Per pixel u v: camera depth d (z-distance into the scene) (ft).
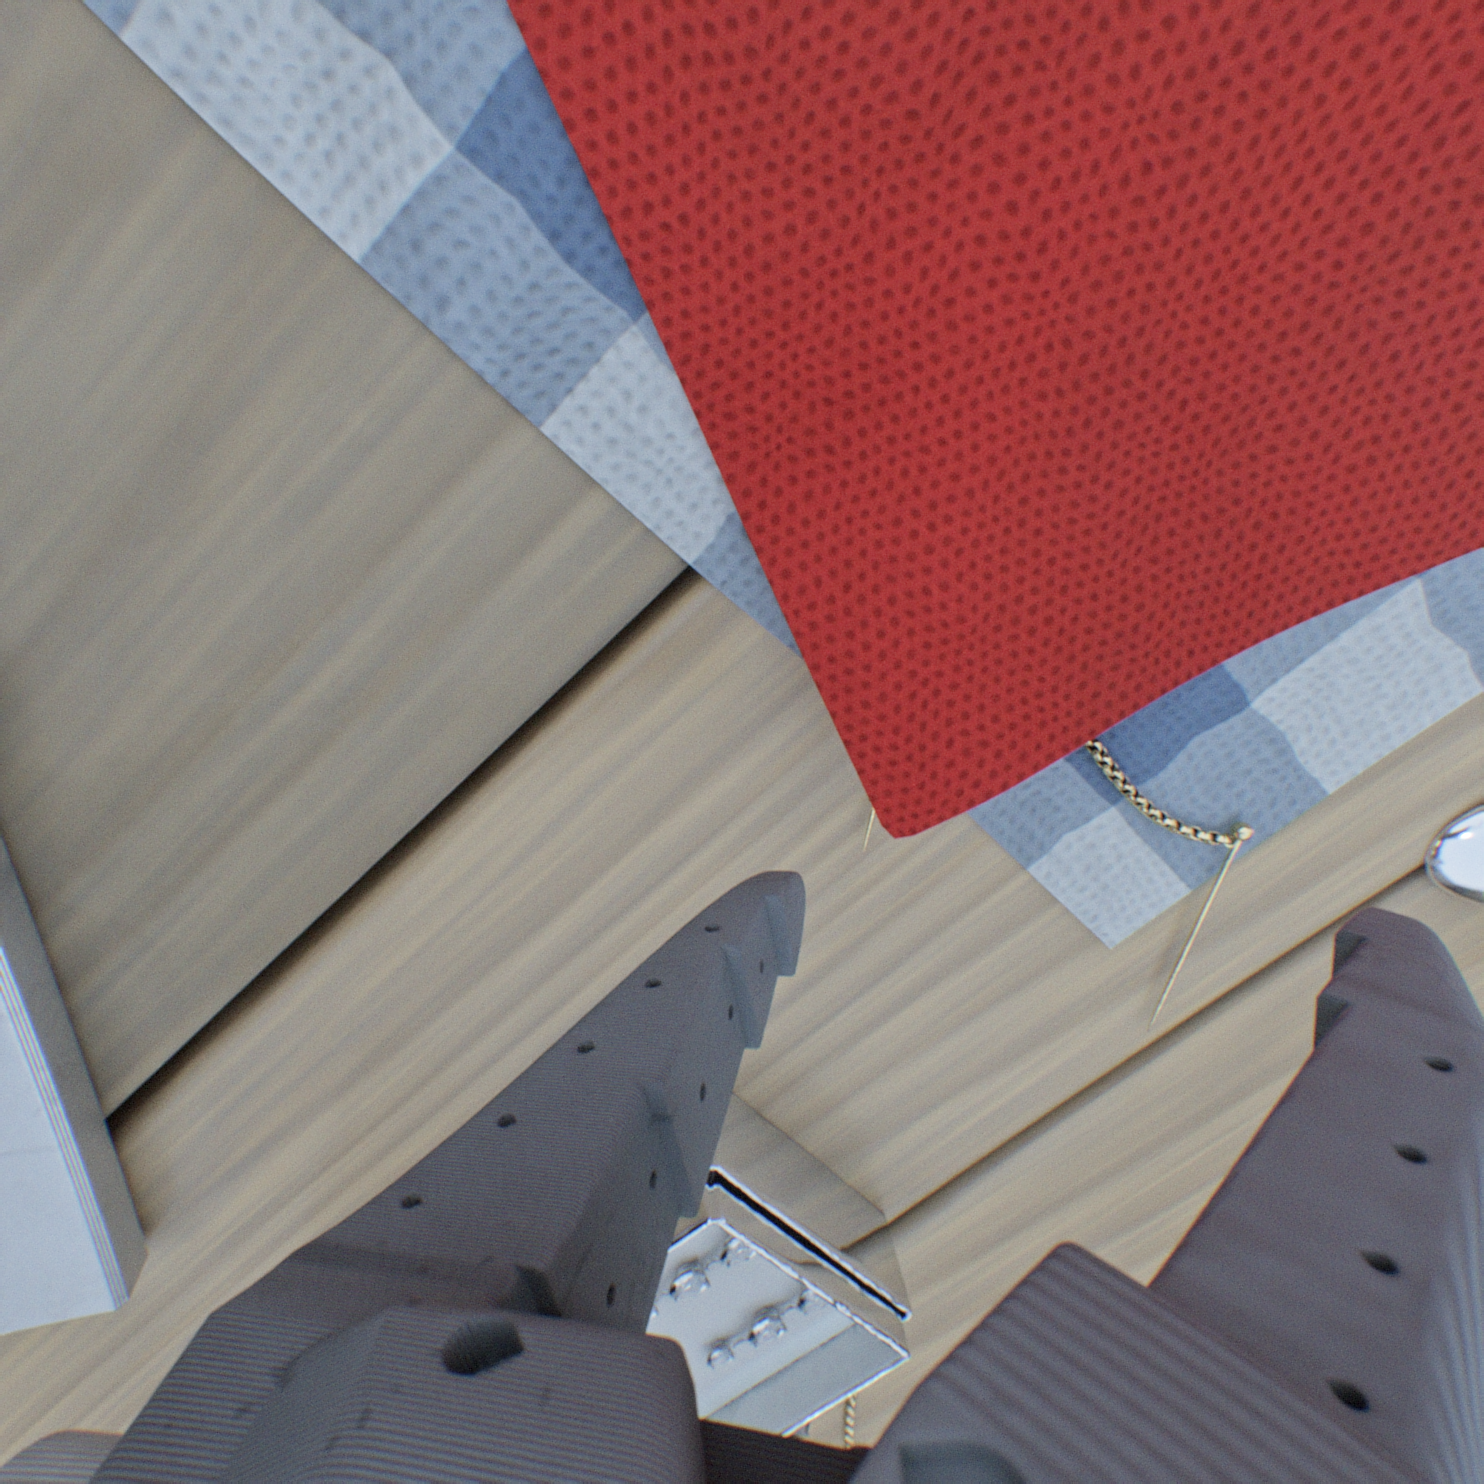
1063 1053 0.628
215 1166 0.594
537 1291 0.258
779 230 0.392
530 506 0.437
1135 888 0.569
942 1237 0.697
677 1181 0.328
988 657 0.459
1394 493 0.470
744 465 0.430
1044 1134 0.664
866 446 0.431
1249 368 0.436
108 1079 0.556
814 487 0.436
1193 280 0.417
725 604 0.467
